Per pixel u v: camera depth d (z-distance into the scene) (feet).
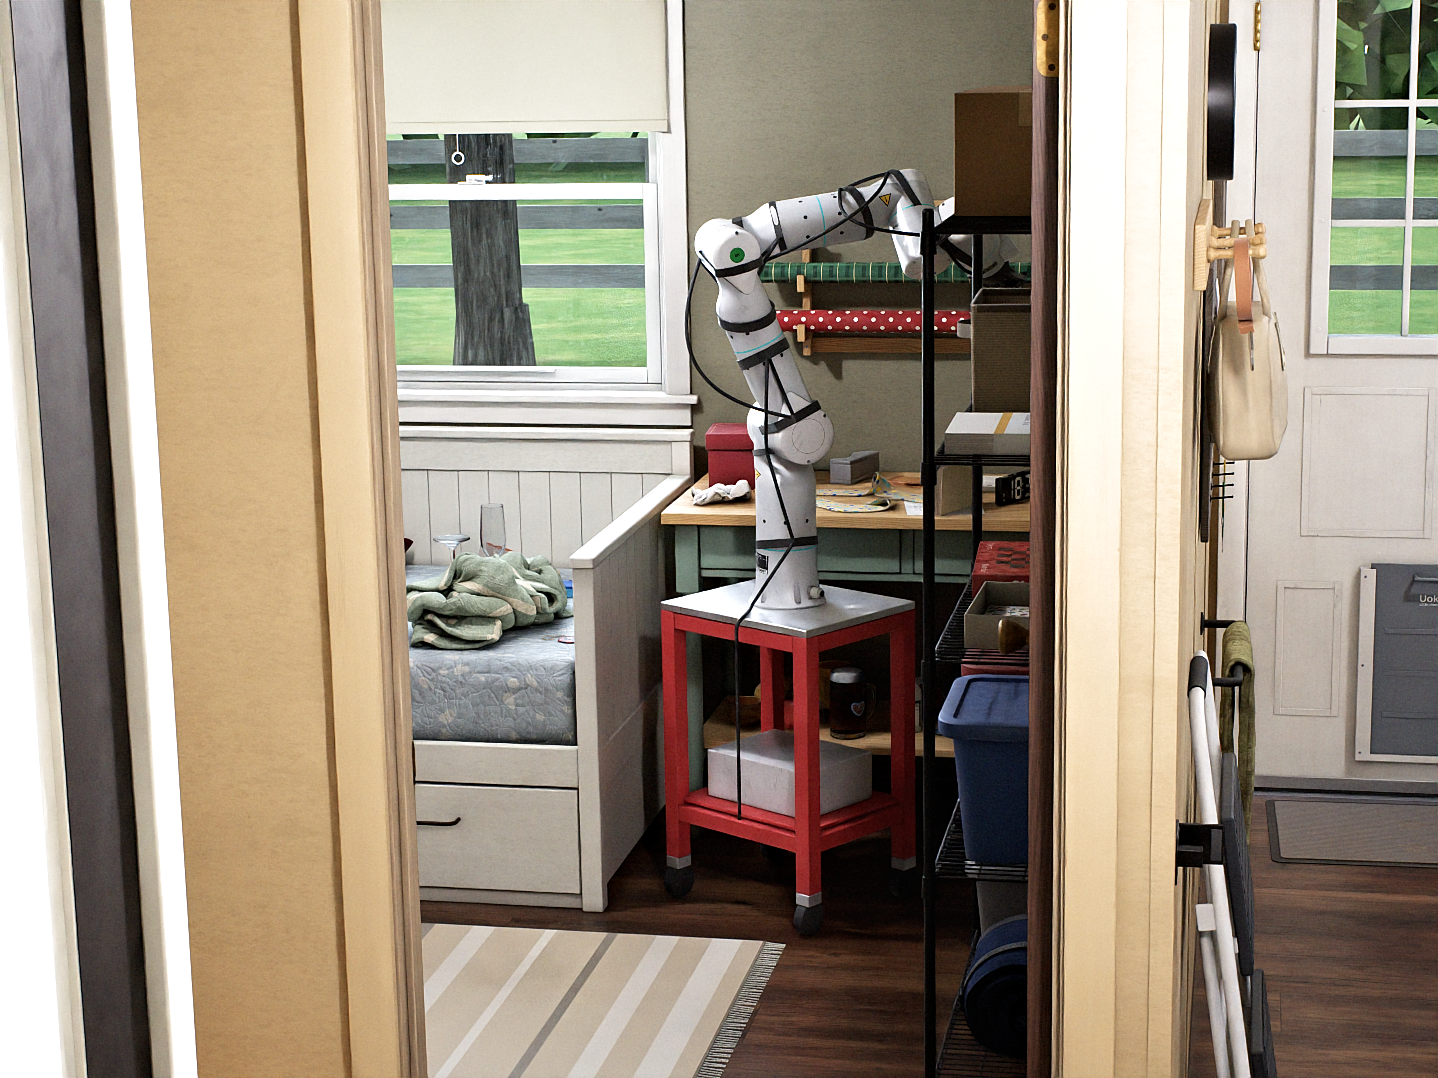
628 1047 15.398
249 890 10.688
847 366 20.154
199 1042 10.878
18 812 3.479
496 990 16.342
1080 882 9.923
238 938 10.743
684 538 18.845
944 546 18.495
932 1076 13.987
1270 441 12.324
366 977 10.607
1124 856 9.914
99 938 3.613
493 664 17.718
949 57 19.523
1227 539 19.785
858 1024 15.730
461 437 20.579
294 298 10.131
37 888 3.498
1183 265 9.411
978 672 14.863
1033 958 10.431
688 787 17.937
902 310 19.729
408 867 10.600
